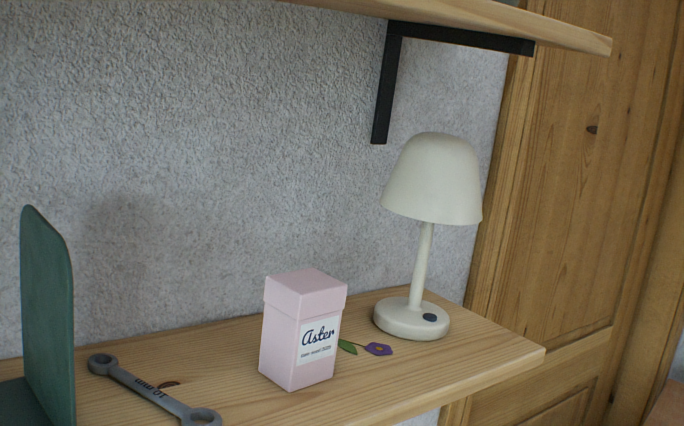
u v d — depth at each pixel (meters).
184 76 0.553
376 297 0.766
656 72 1.402
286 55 0.616
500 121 0.857
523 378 1.372
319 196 0.696
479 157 0.858
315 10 0.621
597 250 1.436
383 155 0.741
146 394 0.490
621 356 1.741
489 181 0.879
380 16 0.623
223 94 0.584
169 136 0.561
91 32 0.486
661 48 1.390
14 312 0.509
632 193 1.481
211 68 0.568
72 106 0.495
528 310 1.301
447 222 0.621
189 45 0.547
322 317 0.539
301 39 0.621
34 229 0.419
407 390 0.570
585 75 1.193
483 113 0.837
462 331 0.707
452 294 0.908
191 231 0.605
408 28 0.657
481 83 0.817
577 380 1.577
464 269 0.910
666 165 1.574
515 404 1.386
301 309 0.516
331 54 0.650
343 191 0.717
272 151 0.639
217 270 0.638
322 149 0.680
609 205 1.413
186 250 0.608
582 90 1.200
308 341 0.535
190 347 0.585
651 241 1.643
